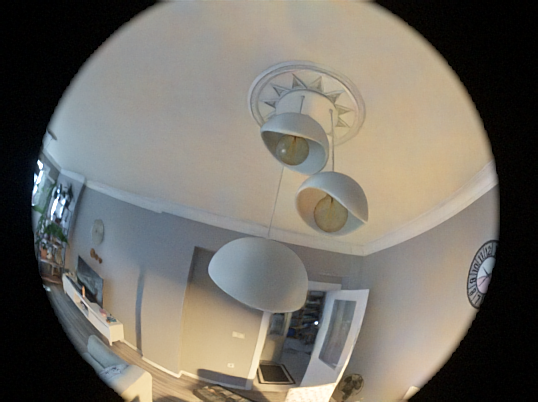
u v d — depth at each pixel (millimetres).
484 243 300
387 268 1763
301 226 2146
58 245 1214
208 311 2125
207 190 1745
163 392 780
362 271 2322
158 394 676
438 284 806
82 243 1914
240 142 1045
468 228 557
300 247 2389
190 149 1172
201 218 2326
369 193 1223
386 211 1387
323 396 806
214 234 2308
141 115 833
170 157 1294
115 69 376
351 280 2279
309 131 414
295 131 409
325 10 205
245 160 1206
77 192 2073
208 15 261
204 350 1870
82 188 2190
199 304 2142
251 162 1216
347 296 1943
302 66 509
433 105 354
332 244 2406
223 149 1131
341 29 277
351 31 266
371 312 1727
